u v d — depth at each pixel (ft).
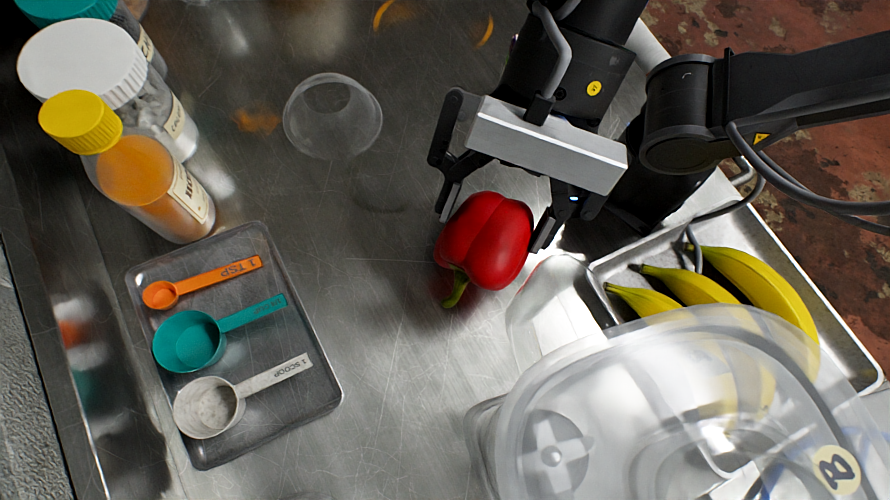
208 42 1.796
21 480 0.985
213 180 1.612
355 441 1.373
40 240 1.211
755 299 1.513
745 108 1.162
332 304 1.499
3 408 1.029
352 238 1.576
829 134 5.503
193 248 1.503
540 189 1.684
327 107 1.737
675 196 1.459
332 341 1.462
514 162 0.943
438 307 1.519
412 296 1.525
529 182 1.690
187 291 1.437
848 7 6.200
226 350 1.426
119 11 1.599
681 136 1.214
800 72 1.116
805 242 5.016
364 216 1.605
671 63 1.302
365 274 1.539
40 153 1.430
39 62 1.241
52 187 1.401
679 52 5.759
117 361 1.287
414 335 1.484
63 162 1.550
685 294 1.506
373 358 1.453
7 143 1.280
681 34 5.856
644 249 1.607
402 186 1.652
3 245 1.285
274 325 1.459
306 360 1.322
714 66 1.259
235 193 1.601
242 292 1.486
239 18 1.843
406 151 1.698
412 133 1.724
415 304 1.517
